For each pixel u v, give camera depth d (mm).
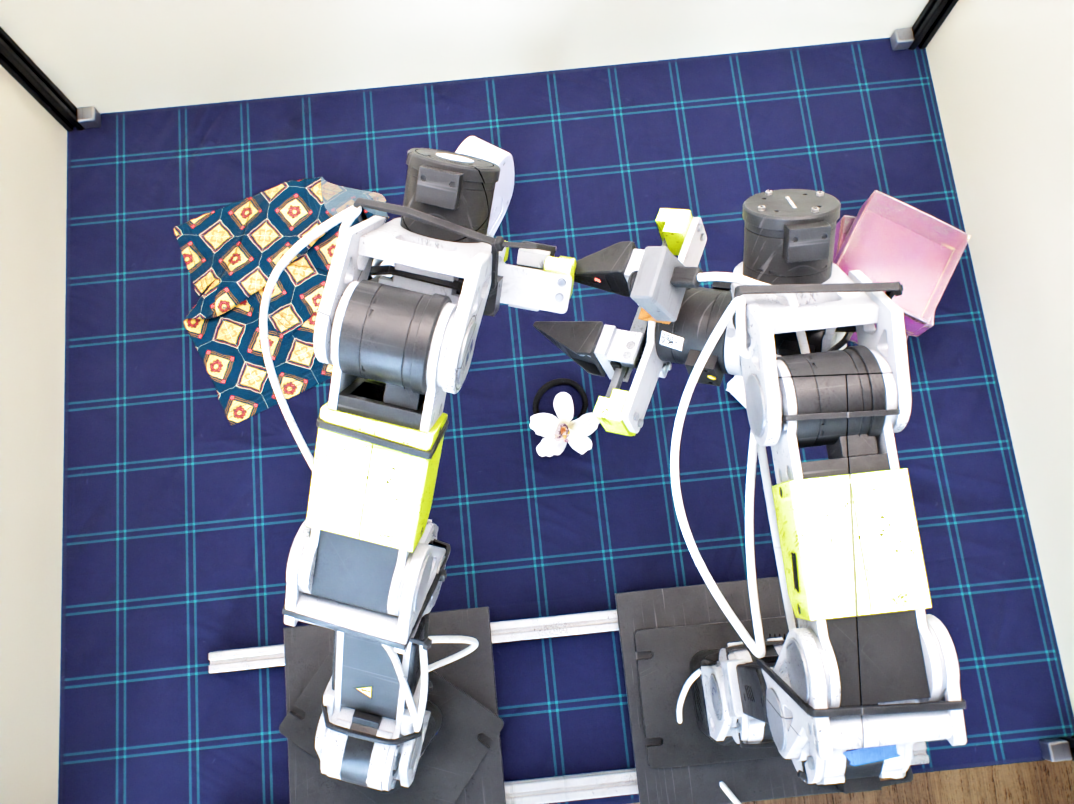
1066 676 887
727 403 953
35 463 893
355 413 500
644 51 1023
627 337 605
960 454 939
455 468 941
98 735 887
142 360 970
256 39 934
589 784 854
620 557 919
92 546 927
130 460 946
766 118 1025
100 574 921
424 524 540
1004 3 877
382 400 529
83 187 1015
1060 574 879
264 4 883
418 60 996
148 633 908
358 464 506
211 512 934
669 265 550
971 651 896
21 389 882
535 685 893
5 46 881
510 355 967
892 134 1019
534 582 915
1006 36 879
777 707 538
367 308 474
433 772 843
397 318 472
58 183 997
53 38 901
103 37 907
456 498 934
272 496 936
